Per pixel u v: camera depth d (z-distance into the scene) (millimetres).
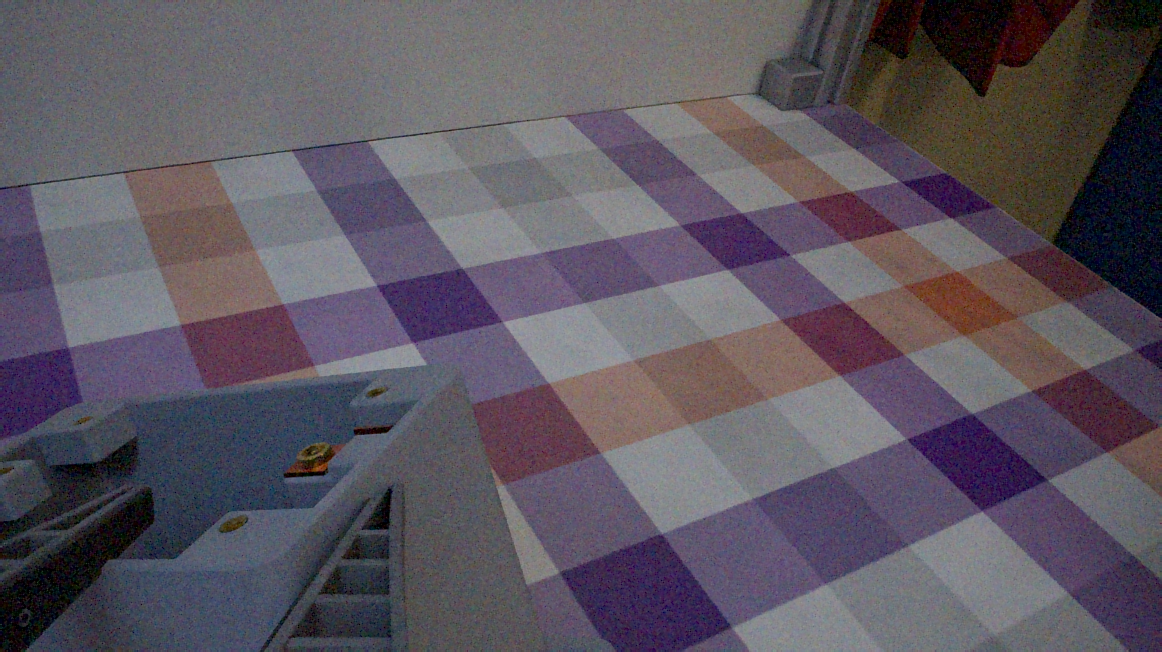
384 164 524
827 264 512
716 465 381
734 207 545
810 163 603
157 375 374
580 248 488
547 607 318
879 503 378
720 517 360
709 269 491
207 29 458
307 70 497
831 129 648
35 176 459
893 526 369
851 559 353
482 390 395
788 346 450
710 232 519
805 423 409
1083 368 472
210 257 437
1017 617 343
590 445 380
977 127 1420
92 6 426
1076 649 335
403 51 518
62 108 446
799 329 462
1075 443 425
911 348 463
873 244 536
